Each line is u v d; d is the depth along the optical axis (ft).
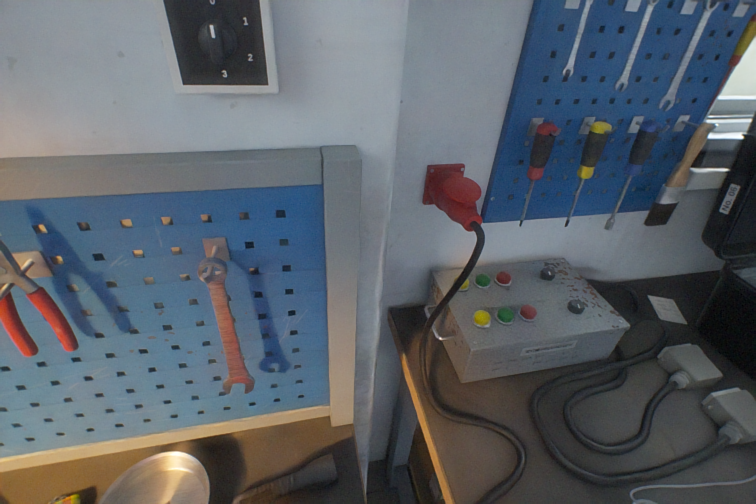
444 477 2.042
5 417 1.661
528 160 2.443
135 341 1.564
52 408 1.689
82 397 1.689
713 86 2.409
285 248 1.451
